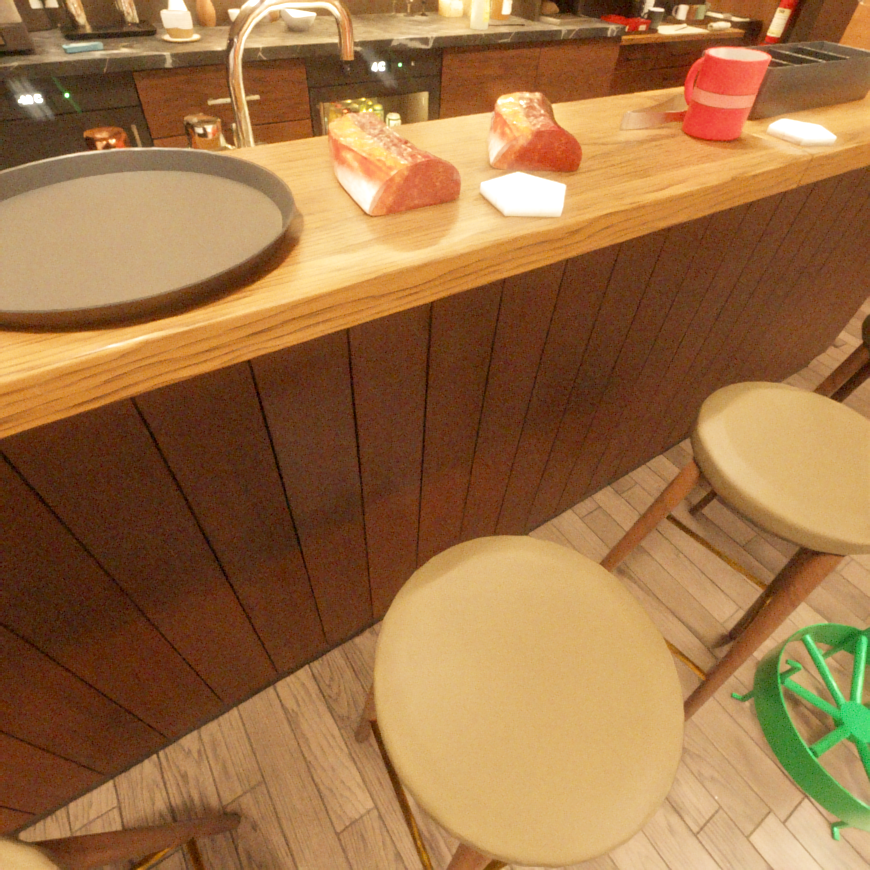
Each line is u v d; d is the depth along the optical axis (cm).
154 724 95.5
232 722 113.6
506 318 75.2
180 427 55.5
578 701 51.5
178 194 48.1
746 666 128.0
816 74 80.1
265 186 48.9
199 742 110.6
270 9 64.0
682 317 109.1
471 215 49.3
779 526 71.3
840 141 74.0
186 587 74.1
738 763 113.1
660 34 283.2
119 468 54.5
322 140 61.8
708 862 100.8
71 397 33.5
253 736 112.0
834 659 130.4
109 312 33.0
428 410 79.2
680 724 51.5
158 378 36.1
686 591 141.5
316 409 65.4
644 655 55.1
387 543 100.5
